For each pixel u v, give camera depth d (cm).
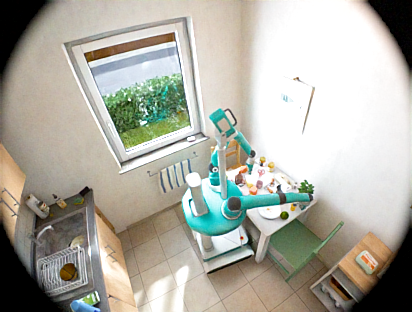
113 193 203.3
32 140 136.1
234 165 253.6
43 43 108.5
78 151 160.5
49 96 127.7
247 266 196.2
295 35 126.2
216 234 135.9
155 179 221.9
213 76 186.3
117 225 232.1
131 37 142.8
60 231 162.1
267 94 176.9
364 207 125.5
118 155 195.5
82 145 159.7
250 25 160.0
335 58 108.2
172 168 213.1
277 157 199.3
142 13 129.3
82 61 134.8
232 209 127.1
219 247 194.8
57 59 118.4
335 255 168.4
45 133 139.0
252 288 178.7
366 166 115.2
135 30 143.1
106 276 135.0
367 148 110.8
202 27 155.5
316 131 143.2
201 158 240.3
